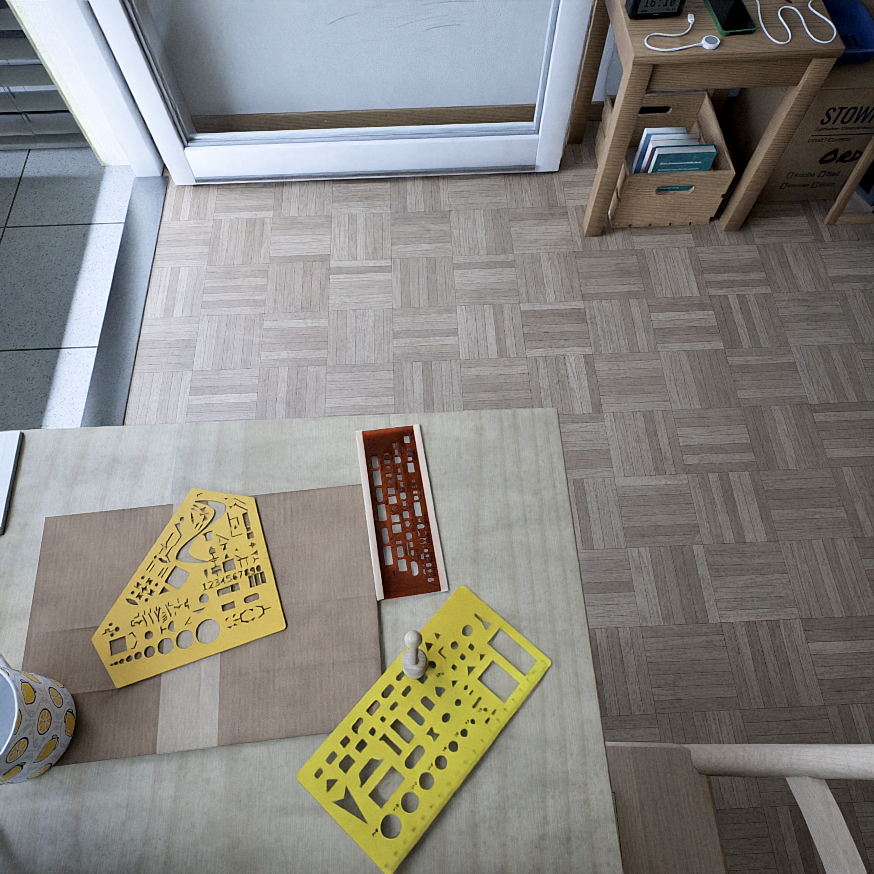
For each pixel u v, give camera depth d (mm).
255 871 480
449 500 605
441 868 480
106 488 612
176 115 1618
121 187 1807
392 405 1503
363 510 596
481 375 1537
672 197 1645
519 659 543
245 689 530
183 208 1772
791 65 1318
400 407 1501
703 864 733
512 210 1762
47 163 1850
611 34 1691
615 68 1776
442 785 498
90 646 545
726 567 1335
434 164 1765
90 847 487
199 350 1572
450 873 478
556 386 1523
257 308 1625
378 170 1774
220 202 1781
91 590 566
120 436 636
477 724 518
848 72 1487
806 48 1274
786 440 1459
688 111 1751
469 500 605
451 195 1788
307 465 621
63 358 1564
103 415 1490
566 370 1542
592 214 1648
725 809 1147
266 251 1705
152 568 572
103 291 1651
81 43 1477
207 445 631
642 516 1383
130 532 588
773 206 1763
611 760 780
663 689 1234
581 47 1487
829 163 1660
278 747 515
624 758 780
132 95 1655
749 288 1644
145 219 1749
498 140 1705
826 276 1659
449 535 590
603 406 1499
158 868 481
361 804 491
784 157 1636
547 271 1671
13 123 1817
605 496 1403
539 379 1531
